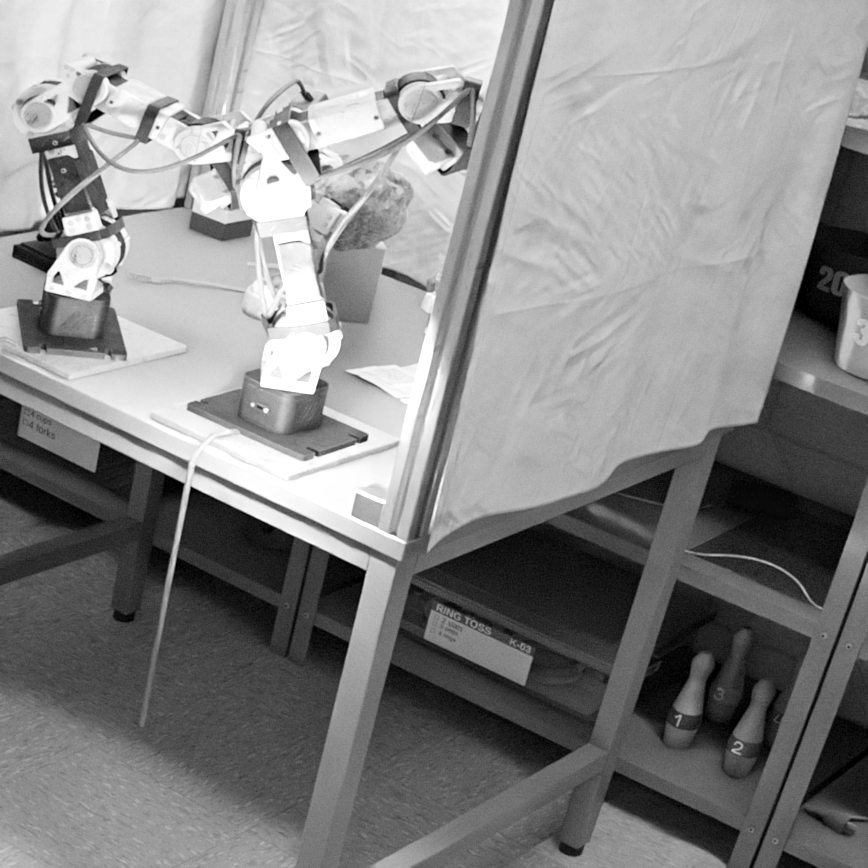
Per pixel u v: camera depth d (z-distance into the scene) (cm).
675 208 246.7
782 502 342.4
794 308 327.7
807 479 354.9
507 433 239.1
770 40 247.0
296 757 335.4
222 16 328.0
